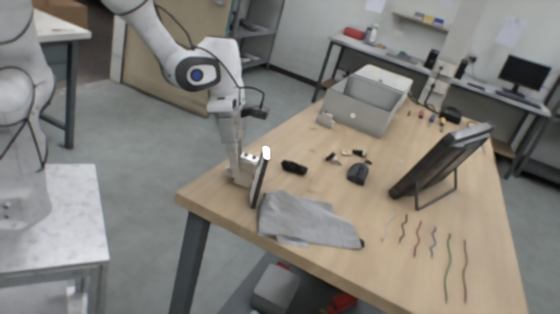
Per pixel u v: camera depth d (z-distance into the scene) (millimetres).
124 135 2951
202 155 2999
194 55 954
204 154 3020
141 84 3732
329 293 1793
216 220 1001
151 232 2124
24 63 906
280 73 5660
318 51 5361
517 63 4297
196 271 1169
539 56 4425
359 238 1042
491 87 4396
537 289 2619
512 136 4703
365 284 907
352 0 4994
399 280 952
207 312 1772
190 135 3234
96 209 1142
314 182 1268
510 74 4354
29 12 844
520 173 4604
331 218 1087
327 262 939
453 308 915
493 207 1464
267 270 1700
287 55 5546
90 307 1046
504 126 4779
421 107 2502
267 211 1020
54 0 4817
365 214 1178
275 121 3997
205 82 963
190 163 2851
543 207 3886
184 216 2314
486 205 1463
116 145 2799
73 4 4725
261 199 1101
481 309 938
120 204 2257
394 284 934
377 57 4414
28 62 906
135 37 3586
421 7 4722
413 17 4625
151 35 988
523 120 4607
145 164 2685
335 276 916
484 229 1294
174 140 3088
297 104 4650
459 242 1180
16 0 808
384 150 1678
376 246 1050
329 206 1135
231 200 1058
